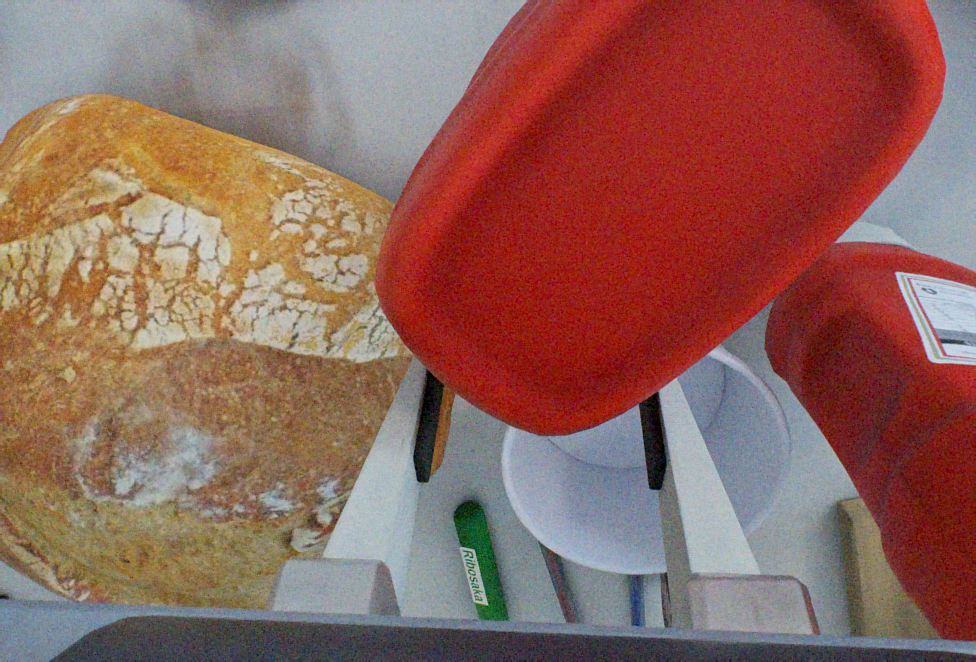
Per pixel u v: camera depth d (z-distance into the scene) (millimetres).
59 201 195
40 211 195
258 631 55
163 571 215
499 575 341
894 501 146
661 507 117
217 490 201
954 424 139
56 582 226
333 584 91
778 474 238
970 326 176
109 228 193
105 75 246
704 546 97
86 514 202
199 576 219
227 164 208
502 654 51
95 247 192
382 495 105
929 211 254
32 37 241
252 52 240
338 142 252
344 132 251
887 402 165
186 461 197
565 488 282
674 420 116
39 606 70
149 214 194
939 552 131
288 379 202
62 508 202
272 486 205
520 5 230
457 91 243
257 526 209
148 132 208
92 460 195
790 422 295
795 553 326
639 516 279
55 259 191
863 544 300
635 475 297
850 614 337
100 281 190
